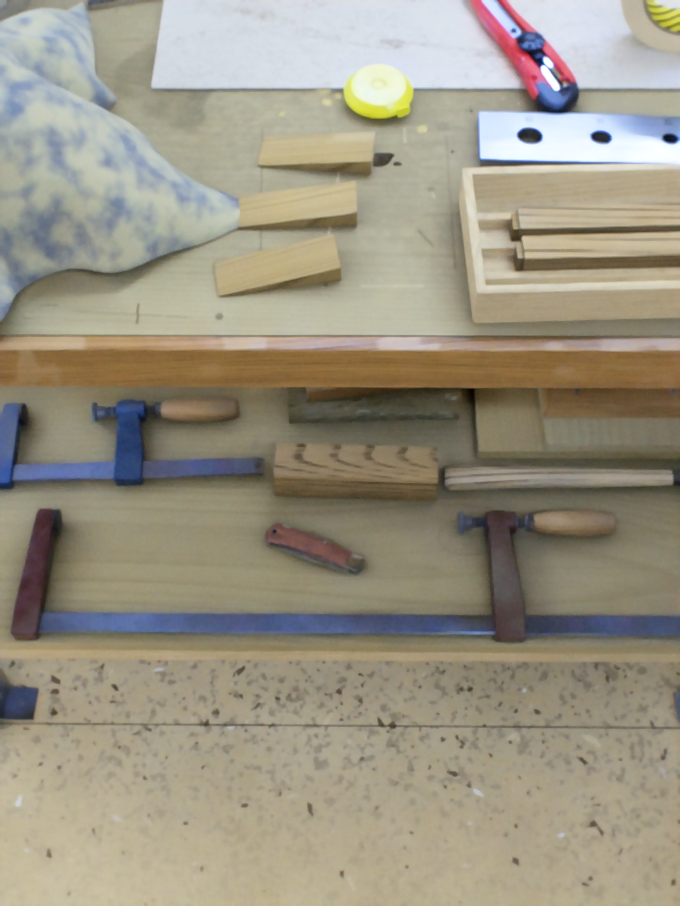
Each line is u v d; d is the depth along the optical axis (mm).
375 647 1220
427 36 893
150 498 1316
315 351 729
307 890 1317
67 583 1258
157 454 1349
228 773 1393
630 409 1318
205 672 1464
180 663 1471
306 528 1293
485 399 1370
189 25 903
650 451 1327
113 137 746
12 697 1446
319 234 782
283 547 1271
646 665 1464
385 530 1290
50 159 715
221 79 868
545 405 1324
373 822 1359
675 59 875
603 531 1266
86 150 726
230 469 1320
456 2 916
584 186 783
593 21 901
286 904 1309
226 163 822
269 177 813
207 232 777
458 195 801
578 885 1317
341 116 847
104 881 1325
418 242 778
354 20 905
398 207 796
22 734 1422
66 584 1257
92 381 757
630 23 856
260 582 1256
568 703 1437
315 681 1456
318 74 870
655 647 1212
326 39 892
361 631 1211
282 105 855
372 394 1344
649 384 754
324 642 1217
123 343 732
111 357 736
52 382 759
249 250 775
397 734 1417
